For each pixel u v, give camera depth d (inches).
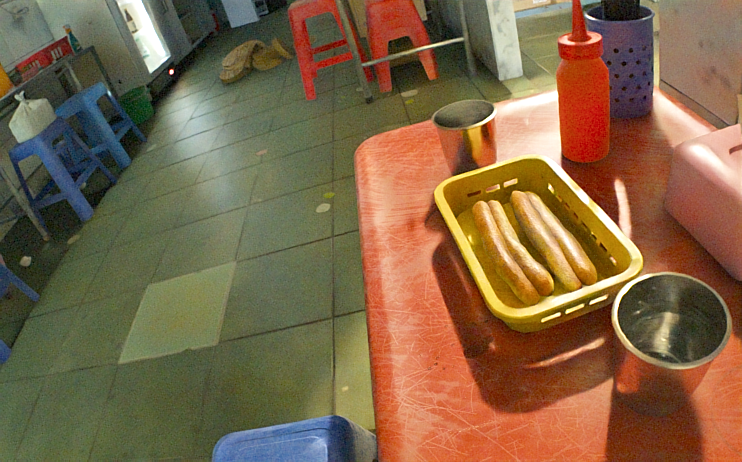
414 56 87.75
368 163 23.35
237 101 99.89
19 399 41.67
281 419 33.30
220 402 35.93
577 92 16.63
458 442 11.03
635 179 16.96
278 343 39.65
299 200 57.75
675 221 14.64
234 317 43.80
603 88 16.44
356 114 74.46
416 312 14.89
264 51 114.91
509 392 11.75
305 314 41.64
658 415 9.72
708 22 19.79
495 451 10.56
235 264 50.62
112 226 68.31
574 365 11.77
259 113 88.75
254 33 168.19
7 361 47.82
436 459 10.82
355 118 73.26
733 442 8.56
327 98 84.37
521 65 69.30
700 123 18.58
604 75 16.20
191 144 86.51
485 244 15.08
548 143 20.57
